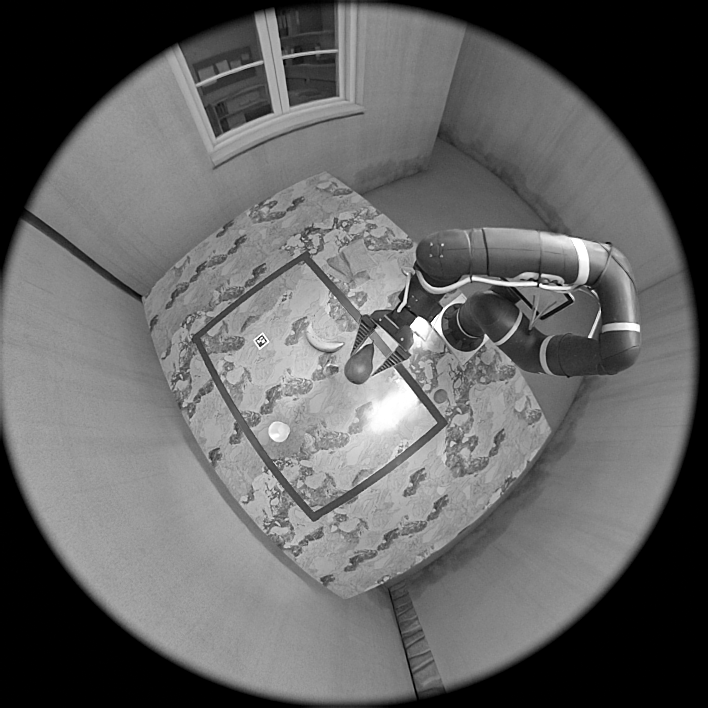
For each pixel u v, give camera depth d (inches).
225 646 7.15
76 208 14.81
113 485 14.45
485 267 13.36
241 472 33.17
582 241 8.87
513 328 22.07
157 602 6.98
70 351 16.28
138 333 41.14
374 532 31.15
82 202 15.26
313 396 35.83
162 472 25.88
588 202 47.11
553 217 75.51
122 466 18.25
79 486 8.96
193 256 41.49
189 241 50.76
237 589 18.18
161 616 5.88
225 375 36.40
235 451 33.88
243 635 10.14
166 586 9.75
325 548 30.42
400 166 75.93
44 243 10.62
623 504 14.14
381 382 36.26
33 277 8.91
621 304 7.23
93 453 14.01
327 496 32.61
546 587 15.20
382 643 20.20
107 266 32.87
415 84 33.92
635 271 39.53
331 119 41.38
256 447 34.10
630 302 6.53
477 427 34.64
